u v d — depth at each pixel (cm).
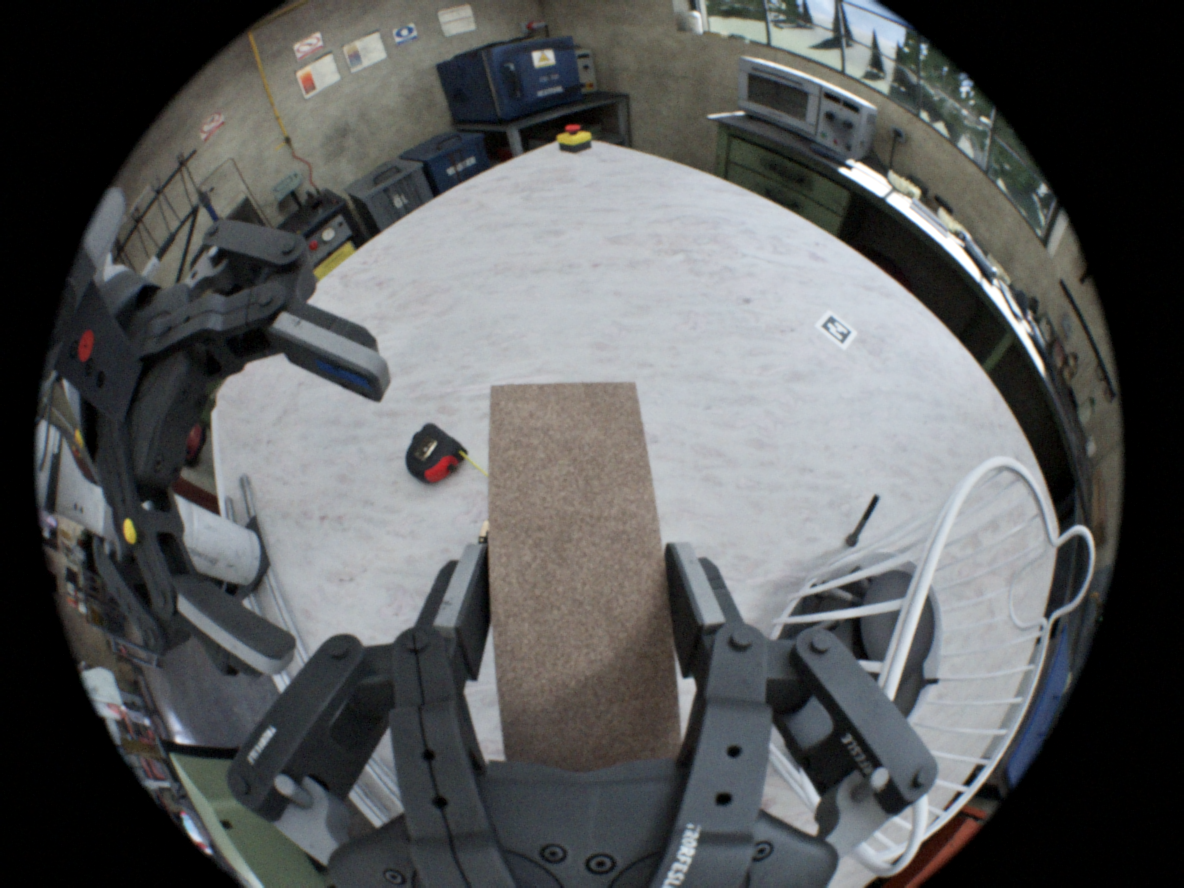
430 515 43.5
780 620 29.0
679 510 40.3
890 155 65.7
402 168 121.0
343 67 63.9
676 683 9.0
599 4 71.6
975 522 32.1
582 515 10.8
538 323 53.5
